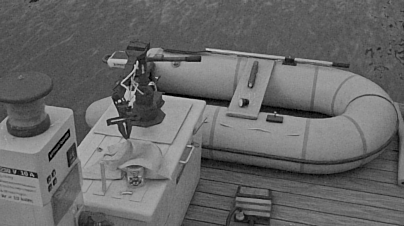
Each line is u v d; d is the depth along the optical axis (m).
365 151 3.416
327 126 3.422
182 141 2.879
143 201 2.478
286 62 4.132
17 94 1.869
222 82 4.158
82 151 2.799
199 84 4.208
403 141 3.783
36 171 1.924
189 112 3.123
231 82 4.141
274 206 3.310
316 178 3.538
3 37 6.479
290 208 3.296
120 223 2.496
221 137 3.487
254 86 3.808
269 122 3.469
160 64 4.257
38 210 2.010
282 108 4.269
